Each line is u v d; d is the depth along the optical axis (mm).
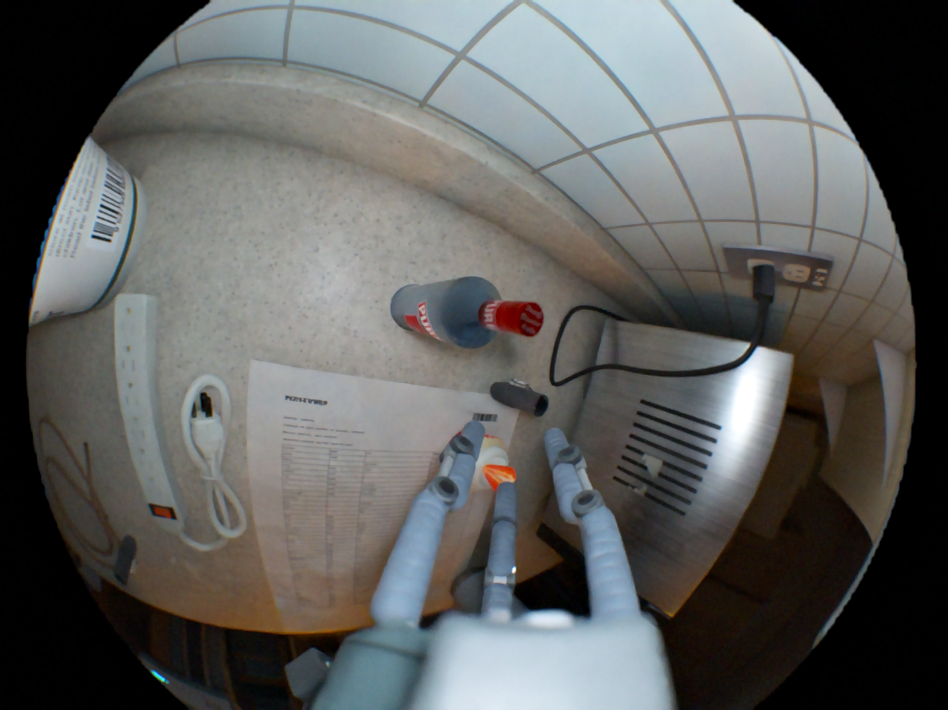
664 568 223
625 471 310
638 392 318
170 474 126
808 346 203
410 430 261
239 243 147
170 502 117
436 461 285
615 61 59
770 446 162
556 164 159
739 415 201
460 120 134
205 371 151
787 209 73
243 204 140
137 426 98
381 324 226
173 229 109
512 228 259
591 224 226
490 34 62
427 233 228
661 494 261
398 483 266
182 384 139
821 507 590
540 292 314
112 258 59
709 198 118
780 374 164
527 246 290
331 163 168
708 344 245
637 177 138
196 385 128
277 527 200
